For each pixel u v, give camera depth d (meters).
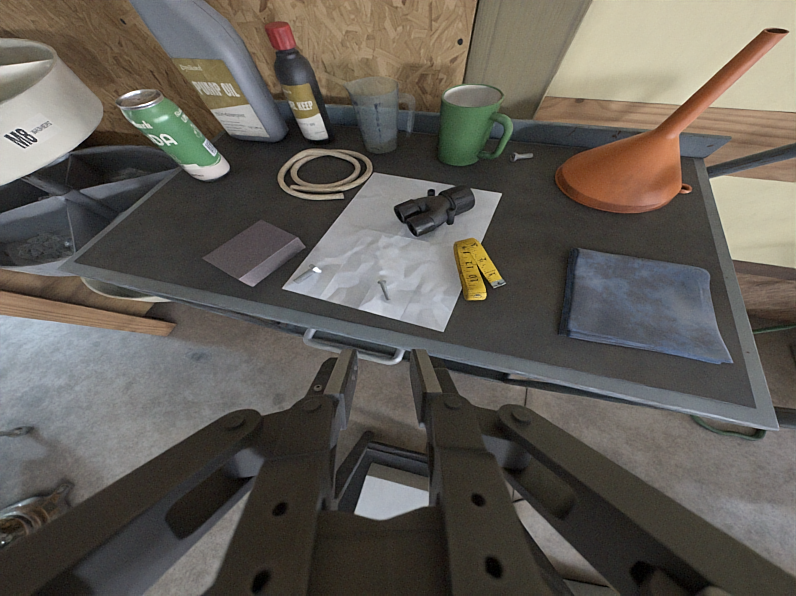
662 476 0.846
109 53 0.472
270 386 1.042
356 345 0.912
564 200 0.342
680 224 0.314
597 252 0.285
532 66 0.354
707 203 0.332
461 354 0.252
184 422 0.990
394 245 0.317
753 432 0.894
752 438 0.869
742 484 0.827
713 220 0.318
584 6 0.291
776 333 1.055
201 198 0.376
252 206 0.363
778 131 0.447
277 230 0.304
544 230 0.319
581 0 0.287
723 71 0.221
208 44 0.301
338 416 0.076
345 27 0.353
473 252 0.281
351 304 0.280
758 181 0.539
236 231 0.341
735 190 0.570
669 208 0.327
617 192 0.311
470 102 0.342
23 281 0.765
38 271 0.494
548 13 0.303
